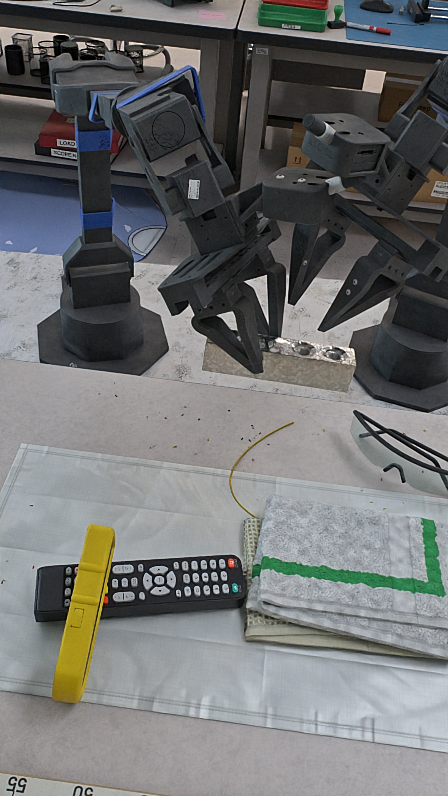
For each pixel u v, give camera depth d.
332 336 1.195
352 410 0.858
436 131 0.516
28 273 1.260
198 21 1.929
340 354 0.628
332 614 0.631
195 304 0.532
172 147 0.542
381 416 0.854
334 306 0.578
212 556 0.667
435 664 0.628
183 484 0.754
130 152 2.683
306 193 0.497
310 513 0.704
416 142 0.522
